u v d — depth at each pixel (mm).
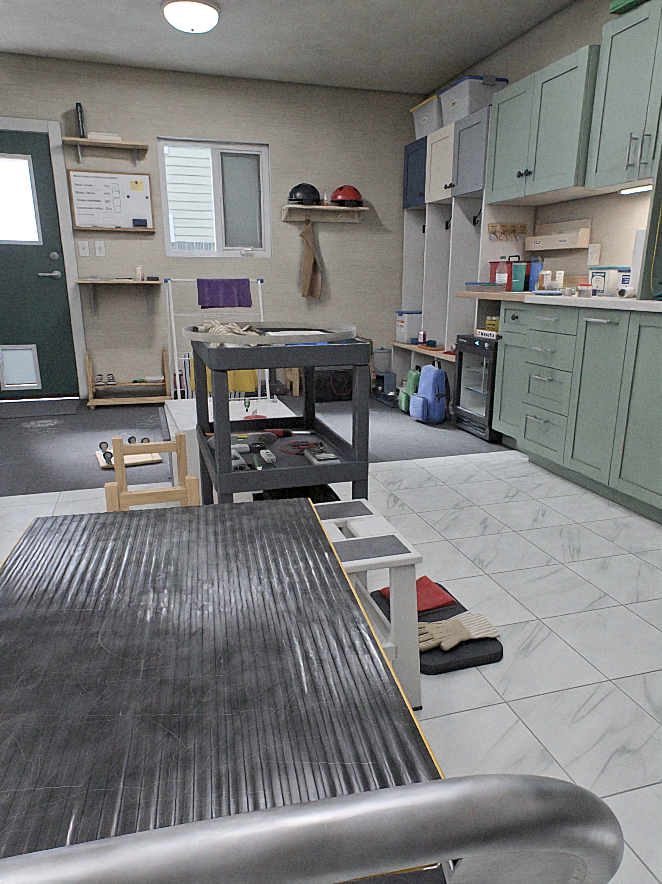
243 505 1069
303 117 5210
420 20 3885
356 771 501
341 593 777
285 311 5573
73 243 4937
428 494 2989
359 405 1722
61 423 4395
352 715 563
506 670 1669
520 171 3612
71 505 2847
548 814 196
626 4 2805
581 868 233
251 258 5371
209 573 829
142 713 567
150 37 4183
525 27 4011
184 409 3019
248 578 814
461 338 4081
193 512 1040
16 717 565
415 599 1431
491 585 2119
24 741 537
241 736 538
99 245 5000
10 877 166
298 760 513
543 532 2554
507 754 1382
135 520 1005
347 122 5322
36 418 4543
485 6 3696
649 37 2756
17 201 4785
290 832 179
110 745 530
